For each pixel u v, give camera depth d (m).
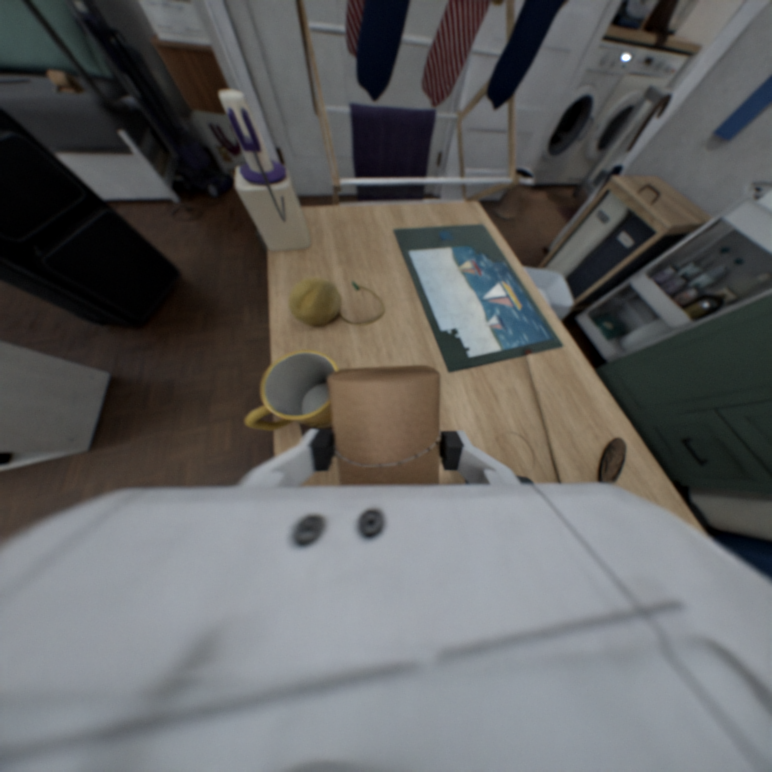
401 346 0.354
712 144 0.961
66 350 0.997
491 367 0.357
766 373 0.712
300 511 0.058
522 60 0.484
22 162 0.664
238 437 0.928
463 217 0.537
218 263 1.322
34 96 1.036
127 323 1.009
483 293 0.420
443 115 0.835
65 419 0.794
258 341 1.131
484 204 1.985
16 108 1.037
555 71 1.364
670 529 0.058
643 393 1.043
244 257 1.367
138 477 0.829
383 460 0.090
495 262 0.468
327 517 0.057
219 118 1.491
